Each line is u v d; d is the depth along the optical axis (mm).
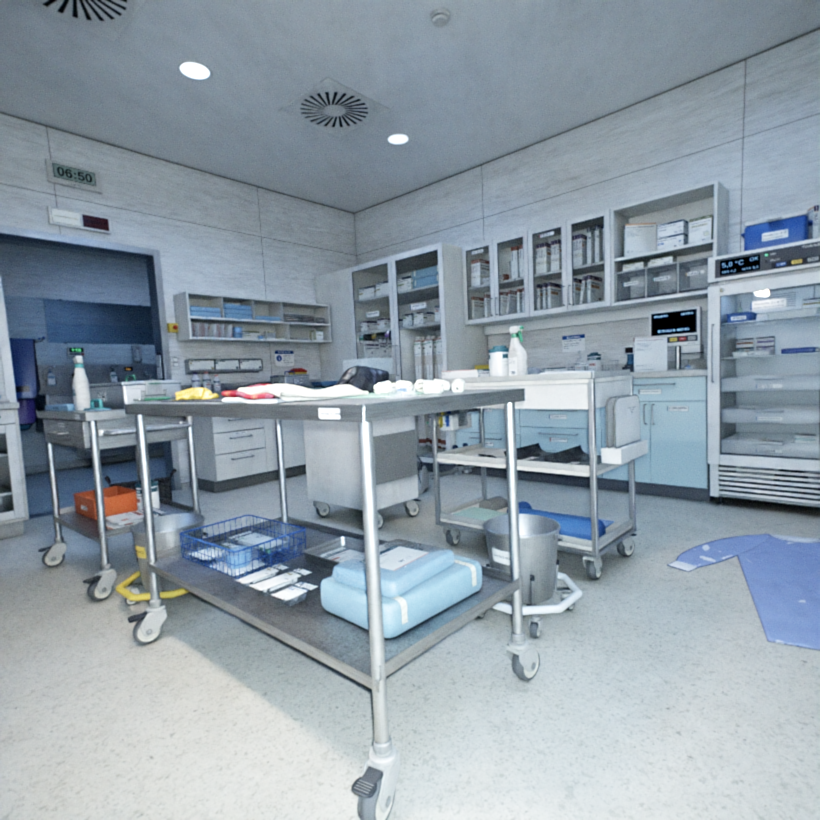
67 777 1318
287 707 1524
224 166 4887
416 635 1296
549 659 1702
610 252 3977
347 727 1424
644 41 3369
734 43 3468
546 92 3879
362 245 6321
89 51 3224
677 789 1181
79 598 2420
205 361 4920
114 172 4411
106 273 6846
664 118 3993
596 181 4366
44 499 4725
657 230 3801
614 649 1748
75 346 6599
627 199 4214
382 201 6008
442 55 3372
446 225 5443
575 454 2598
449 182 5369
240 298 4978
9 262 6123
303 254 5820
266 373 5489
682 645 1759
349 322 5598
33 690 1705
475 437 4699
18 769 1361
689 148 3898
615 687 1545
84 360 6672
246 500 4230
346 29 3089
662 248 3788
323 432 3385
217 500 4288
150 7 2876
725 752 1286
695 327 3664
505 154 4906
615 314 4301
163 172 4700
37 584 2633
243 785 1248
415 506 3466
